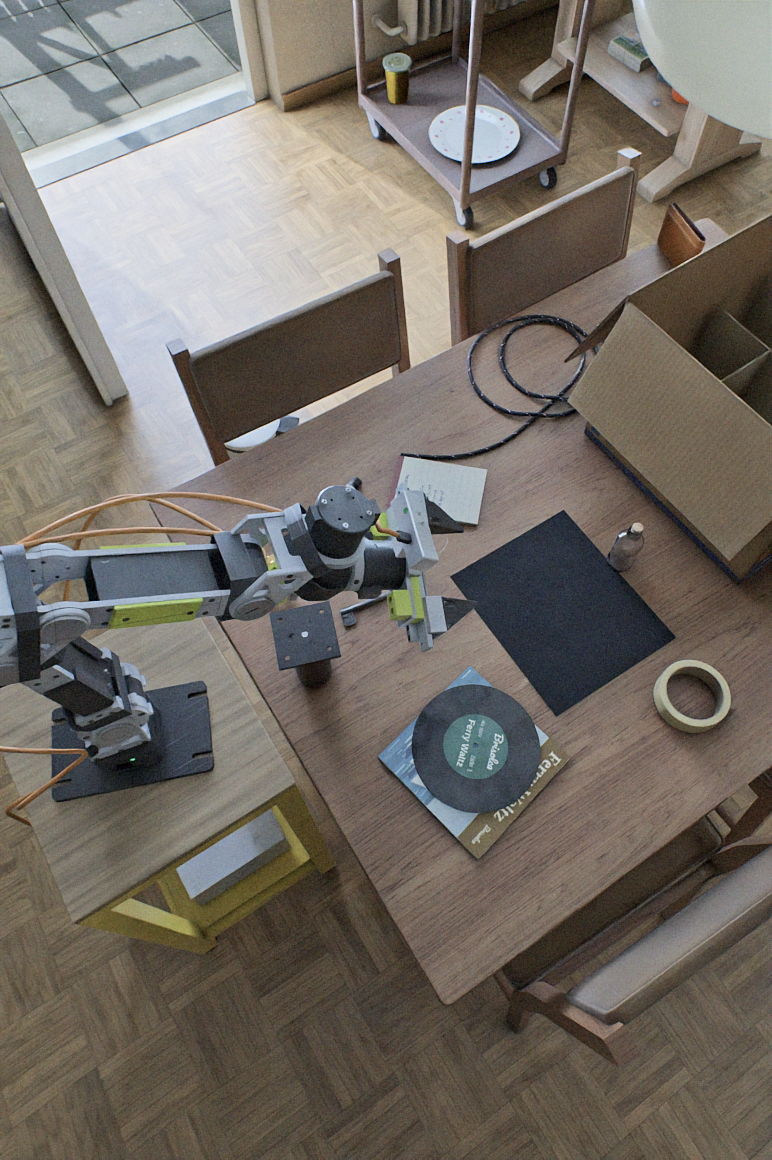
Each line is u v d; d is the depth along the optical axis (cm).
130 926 117.1
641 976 89.3
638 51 275.4
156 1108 154.8
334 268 259.4
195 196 275.5
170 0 330.5
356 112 296.2
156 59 312.2
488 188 255.9
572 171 280.3
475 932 100.2
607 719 112.7
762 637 118.3
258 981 164.8
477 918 100.9
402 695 114.4
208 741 110.4
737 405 102.3
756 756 110.2
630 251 262.0
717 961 165.9
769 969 165.2
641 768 109.5
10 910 171.3
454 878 103.1
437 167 259.1
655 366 109.1
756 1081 156.4
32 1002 163.3
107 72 308.6
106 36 319.1
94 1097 155.8
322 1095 155.6
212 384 132.4
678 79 60.3
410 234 266.4
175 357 127.0
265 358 133.6
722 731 111.8
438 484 130.1
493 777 108.0
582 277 160.5
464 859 104.2
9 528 215.1
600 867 103.6
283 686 115.2
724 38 55.3
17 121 295.0
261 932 169.1
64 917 170.6
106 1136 153.1
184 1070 157.6
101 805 107.5
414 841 105.2
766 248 123.5
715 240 156.7
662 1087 155.9
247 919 170.3
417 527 86.7
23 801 101.9
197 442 227.9
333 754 110.6
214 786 108.5
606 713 113.1
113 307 252.0
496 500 129.6
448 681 115.3
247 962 166.5
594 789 108.2
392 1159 150.9
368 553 89.1
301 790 182.5
